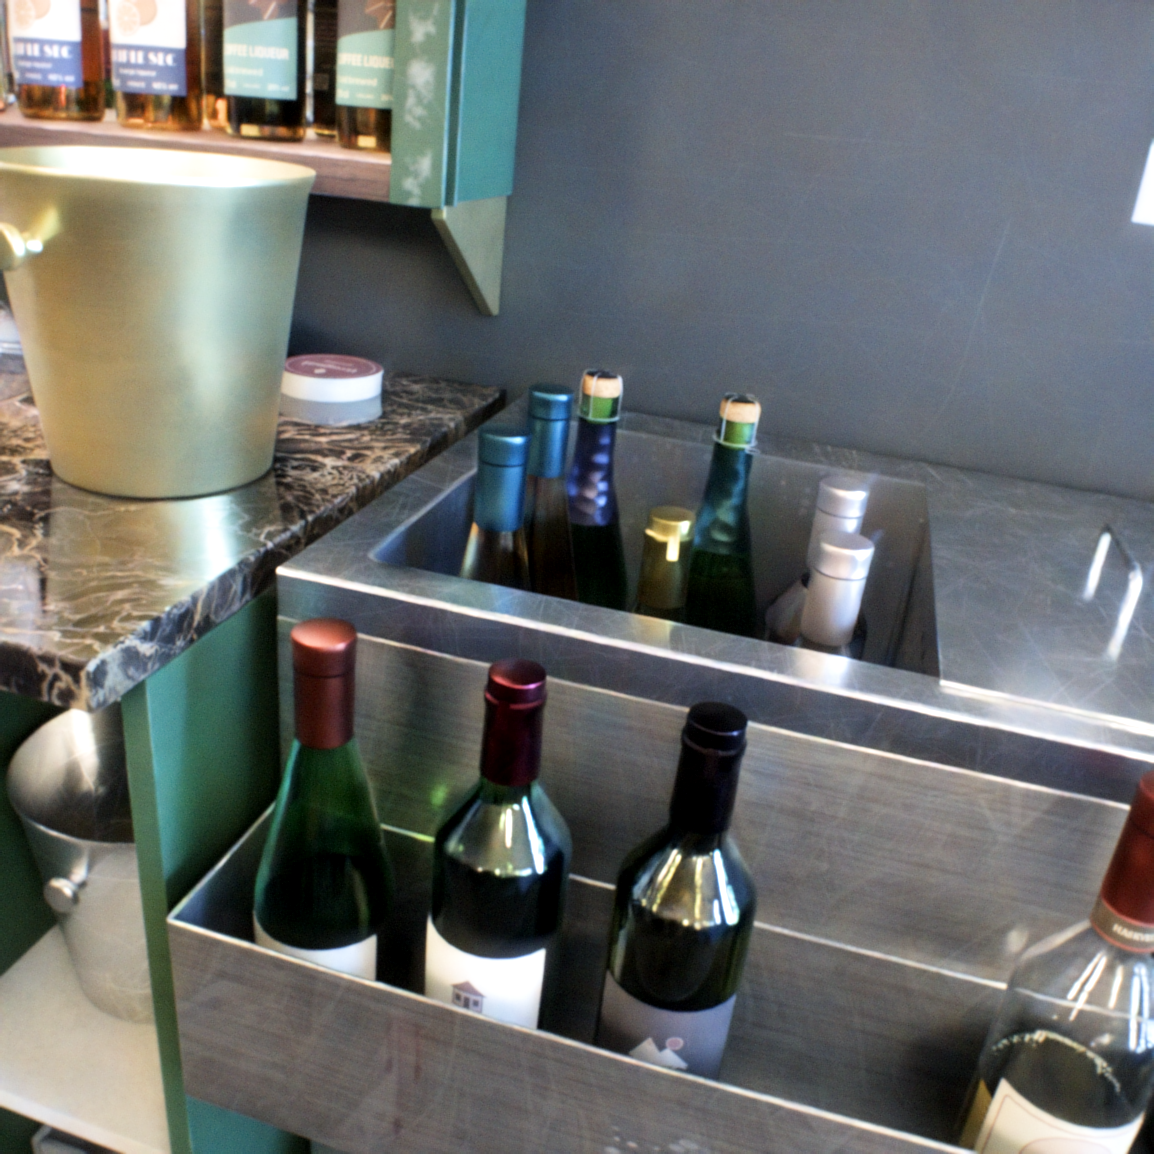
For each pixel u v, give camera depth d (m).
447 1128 0.574
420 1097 0.570
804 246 0.922
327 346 1.080
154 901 0.613
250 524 0.673
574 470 0.893
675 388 1.000
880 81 0.857
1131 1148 0.605
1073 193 0.850
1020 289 0.888
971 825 0.560
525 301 1.007
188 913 0.591
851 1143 0.501
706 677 0.569
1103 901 0.482
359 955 0.596
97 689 0.511
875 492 0.906
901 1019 0.614
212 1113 0.719
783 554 0.948
